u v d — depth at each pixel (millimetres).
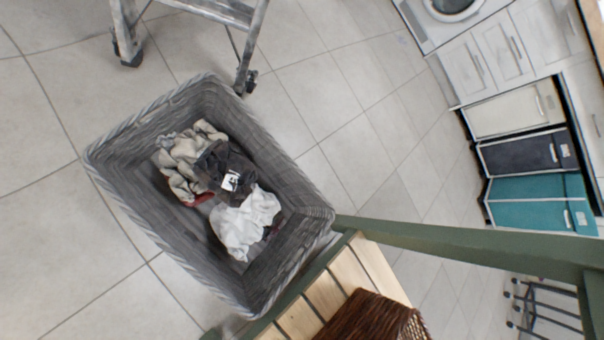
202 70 731
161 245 384
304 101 922
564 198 1052
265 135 538
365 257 666
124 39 496
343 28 1150
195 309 588
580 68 881
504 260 313
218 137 582
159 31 674
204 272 454
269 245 716
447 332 1162
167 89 662
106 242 511
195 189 508
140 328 505
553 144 1149
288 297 565
